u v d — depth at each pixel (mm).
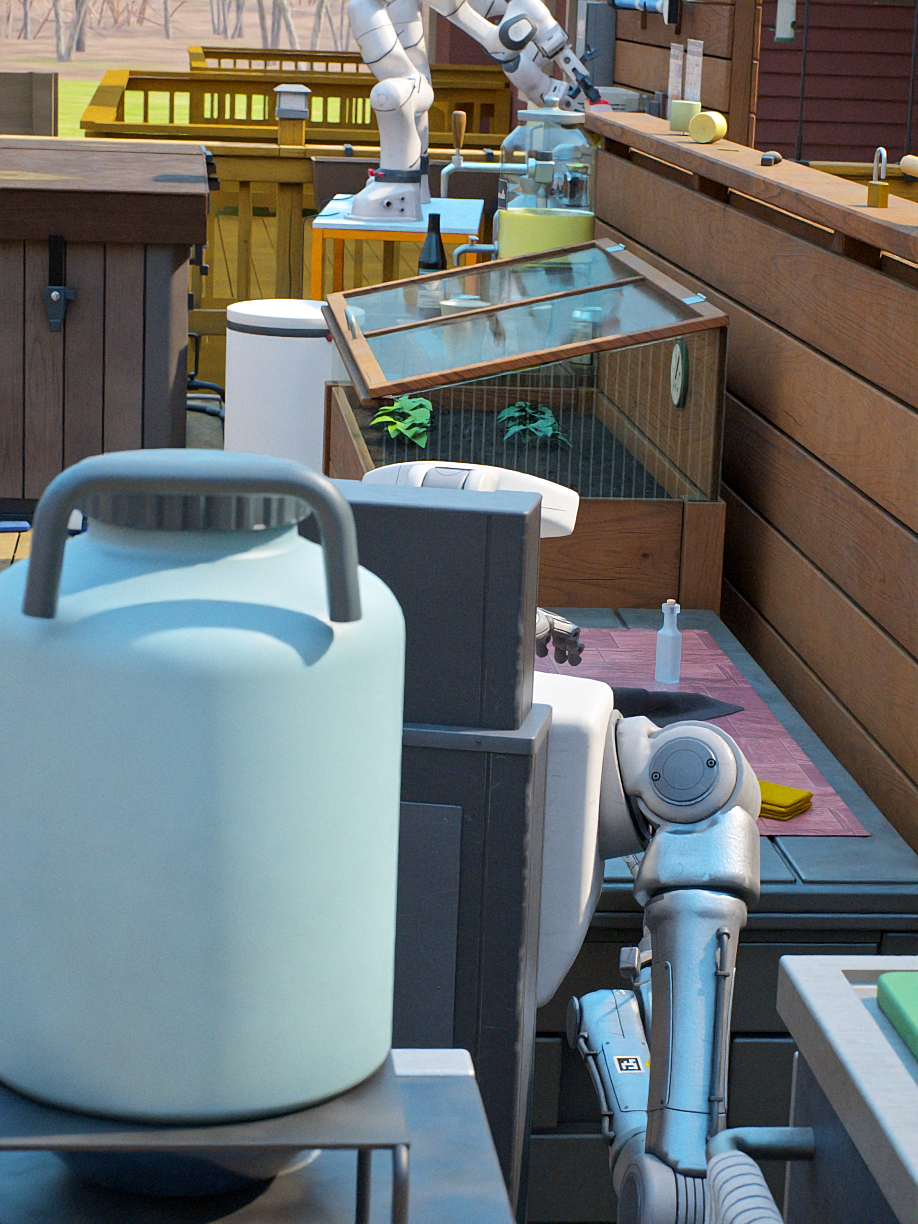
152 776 1326
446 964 2494
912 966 1936
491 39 8198
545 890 2608
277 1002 1364
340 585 1331
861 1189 1754
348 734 1361
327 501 1321
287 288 10422
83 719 1328
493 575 2434
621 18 9682
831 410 3942
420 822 2471
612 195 5888
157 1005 1350
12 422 7922
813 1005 1856
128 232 7793
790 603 4178
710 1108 2553
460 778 2460
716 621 4206
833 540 3917
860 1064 1757
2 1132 1352
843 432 3871
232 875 1341
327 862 1366
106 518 1361
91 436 7952
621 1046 2788
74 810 1340
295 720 1337
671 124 5365
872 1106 1695
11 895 1373
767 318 4371
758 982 3043
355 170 10095
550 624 3213
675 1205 2513
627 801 2646
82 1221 1615
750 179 4409
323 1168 1698
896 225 3543
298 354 7155
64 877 1349
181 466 1314
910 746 3501
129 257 7855
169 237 7806
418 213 8077
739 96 7893
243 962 1352
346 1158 1714
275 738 1334
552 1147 3061
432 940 2492
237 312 7204
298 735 1340
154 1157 1592
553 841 2598
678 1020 2570
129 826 1333
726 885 2591
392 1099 1410
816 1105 1876
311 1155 1716
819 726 3983
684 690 3784
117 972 1349
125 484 1311
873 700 3685
